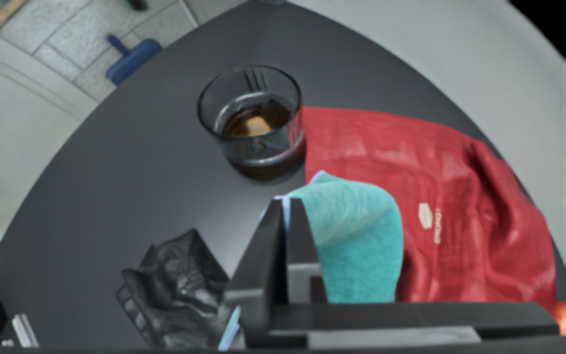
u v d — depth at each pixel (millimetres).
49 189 347
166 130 291
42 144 777
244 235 279
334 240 224
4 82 416
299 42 237
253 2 239
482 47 84
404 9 116
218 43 263
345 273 240
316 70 239
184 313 255
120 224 314
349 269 237
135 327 317
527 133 122
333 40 225
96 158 320
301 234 50
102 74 659
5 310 391
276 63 249
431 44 140
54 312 353
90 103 738
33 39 337
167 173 295
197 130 282
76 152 330
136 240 310
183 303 265
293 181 262
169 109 288
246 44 254
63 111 716
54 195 344
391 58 209
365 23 184
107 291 325
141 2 433
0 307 385
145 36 597
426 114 212
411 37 154
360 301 246
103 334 331
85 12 361
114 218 316
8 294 386
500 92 115
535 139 116
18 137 660
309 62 239
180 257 263
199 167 285
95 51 544
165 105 289
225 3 419
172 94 286
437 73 177
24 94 523
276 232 54
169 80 285
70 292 342
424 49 157
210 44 266
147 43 606
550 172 123
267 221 64
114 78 675
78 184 330
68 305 344
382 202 169
